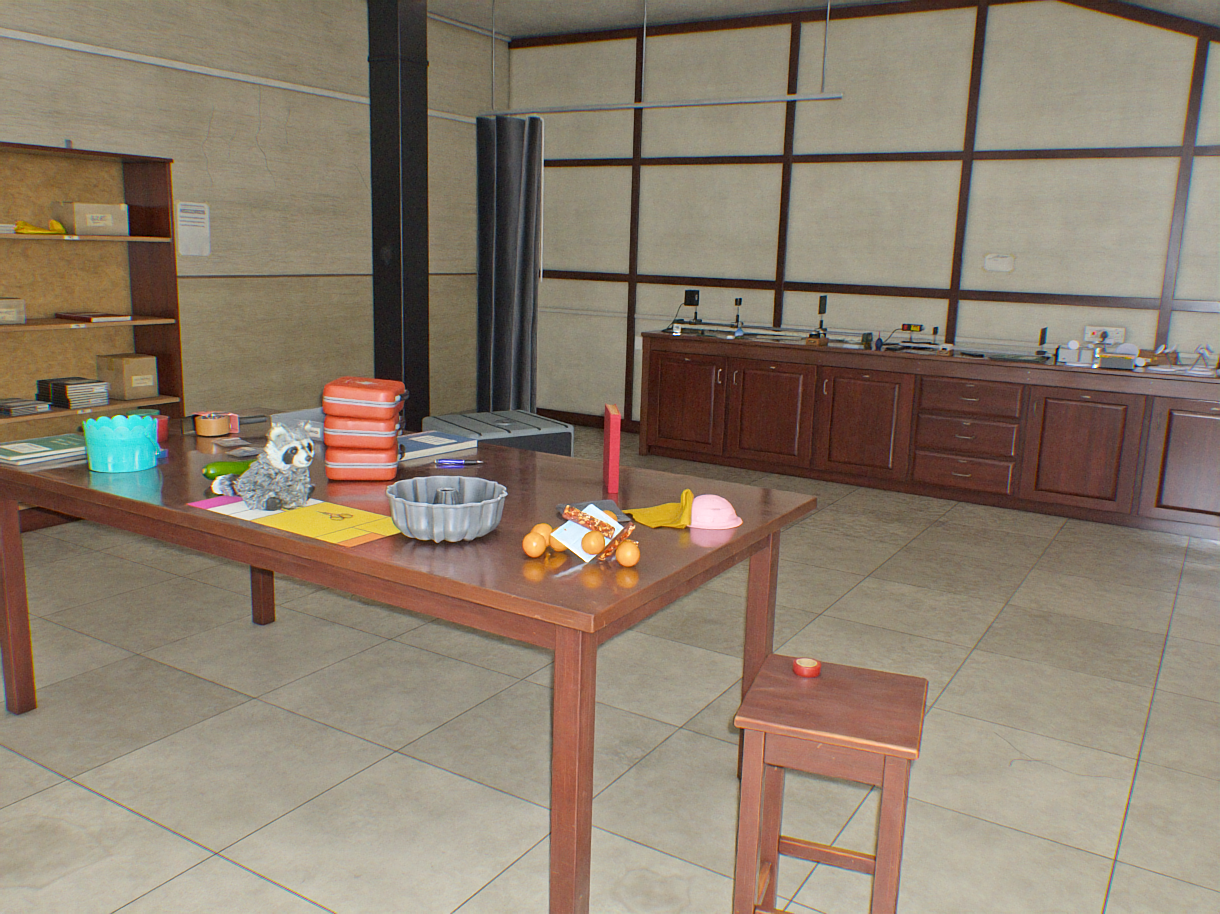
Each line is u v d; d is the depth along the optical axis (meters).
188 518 2.341
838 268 6.904
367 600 4.102
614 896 2.288
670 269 7.575
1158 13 5.701
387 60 4.837
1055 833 2.595
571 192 7.924
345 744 2.934
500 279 5.957
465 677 3.408
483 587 1.902
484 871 2.364
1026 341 6.349
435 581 1.961
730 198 7.237
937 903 2.300
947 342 6.577
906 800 2.005
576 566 2.042
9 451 2.805
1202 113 5.685
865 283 6.823
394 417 2.764
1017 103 6.168
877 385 6.149
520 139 5.929
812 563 4.771
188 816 2.550
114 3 5.284
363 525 2.282
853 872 2.404
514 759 2.878
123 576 4.298
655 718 3.155
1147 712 3.308
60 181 5.151
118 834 2.466
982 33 6.187
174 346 5.428
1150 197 5.878
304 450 2.358
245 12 5.949
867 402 6.198
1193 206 5.774
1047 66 6.052
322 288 6.712
